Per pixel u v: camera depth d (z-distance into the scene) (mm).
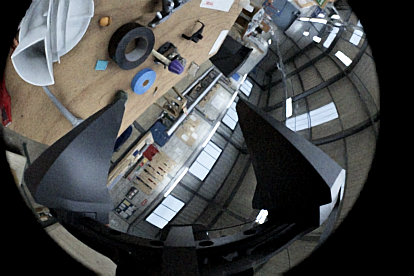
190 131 5352
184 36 451
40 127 92
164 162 4400
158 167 4170
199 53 838
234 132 6094
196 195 4076
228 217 3099
